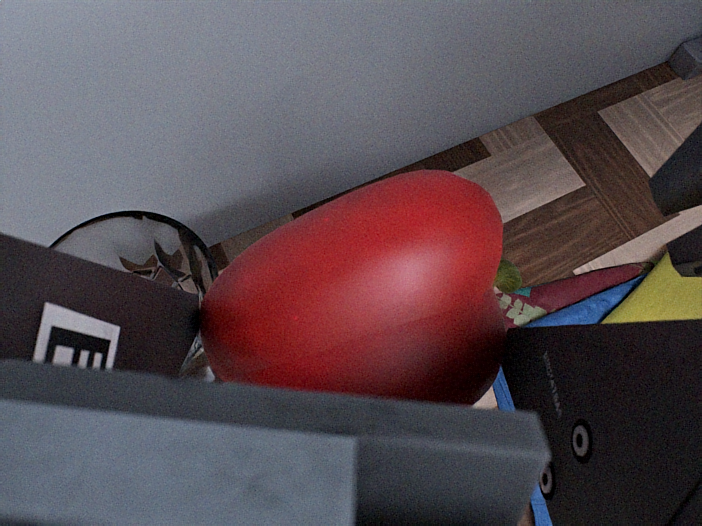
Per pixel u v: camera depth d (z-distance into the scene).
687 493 0.068
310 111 0.326
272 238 0.134
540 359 0.121
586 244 0.437
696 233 0.100
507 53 0.375
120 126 0.262
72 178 0.277
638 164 0.474
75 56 0.217
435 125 0.417
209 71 0.260
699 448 0.066
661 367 0.076
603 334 0.094
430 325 0.125
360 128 0.370
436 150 0.457
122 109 0.254
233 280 0.131
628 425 0.083
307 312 0.122
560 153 0.472
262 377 0.125
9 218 0.280
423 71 0.346
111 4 0.205
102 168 0.282
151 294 0.106
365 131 0.376
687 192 0.108
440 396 0.123
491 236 0.132
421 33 0.311
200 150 0.308
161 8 0.217
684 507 0.068
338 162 0.396
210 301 0.135
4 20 0.190
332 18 0.268
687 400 0.070
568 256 0.431
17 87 0.216
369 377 0.121
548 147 0.474
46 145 0.250
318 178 0.402
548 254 0.431
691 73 0.509
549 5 0.348
